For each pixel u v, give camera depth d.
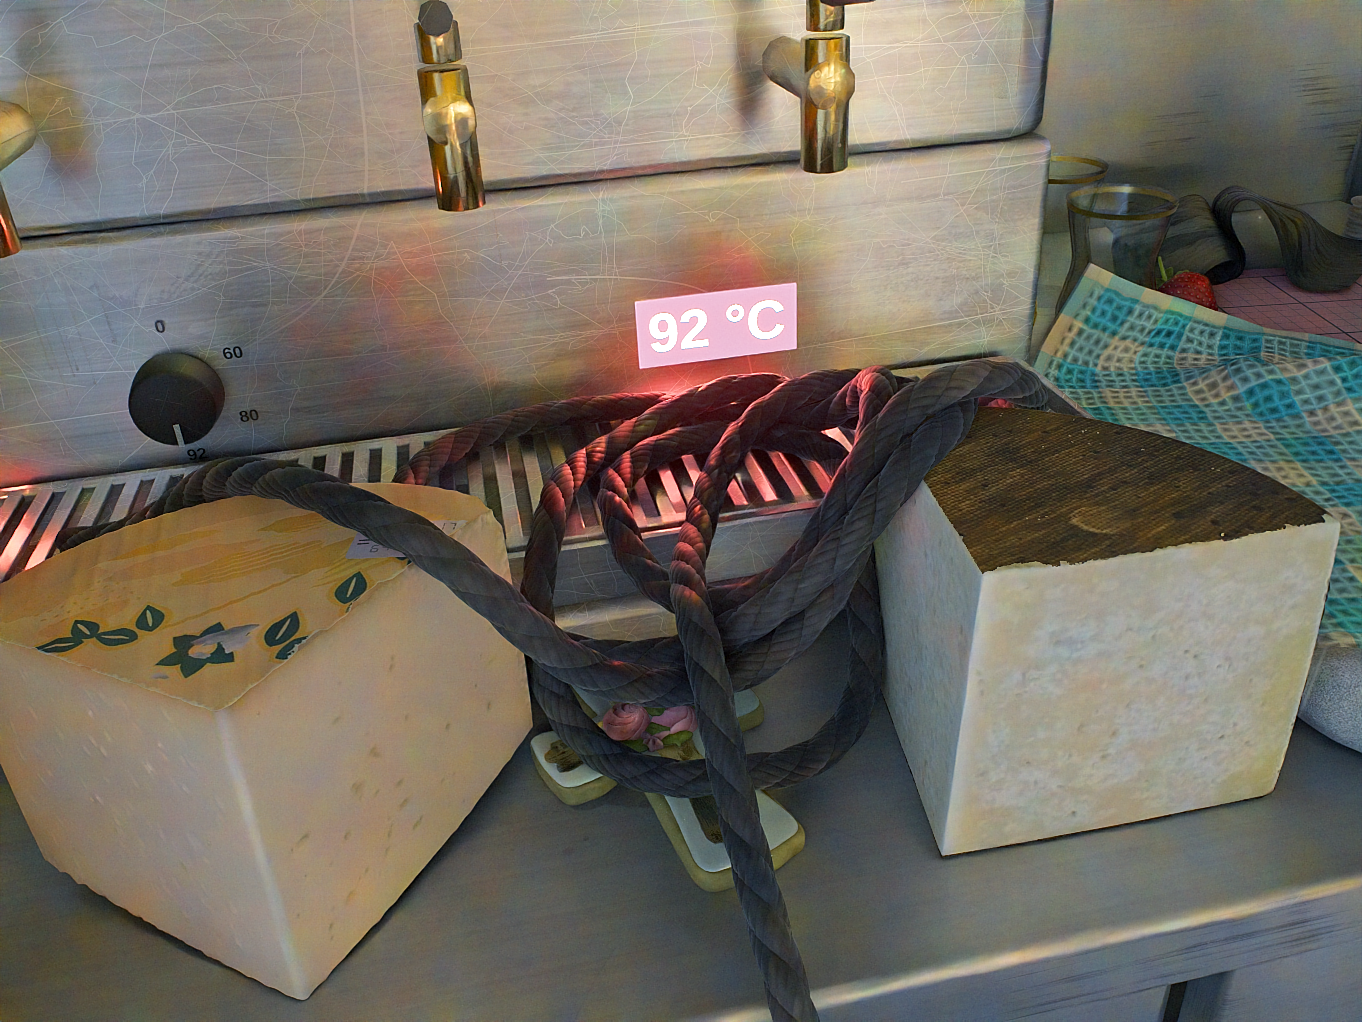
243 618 0.291
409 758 0.327
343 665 0.294
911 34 0.454
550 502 0.397
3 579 0.397
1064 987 0.323
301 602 0.296
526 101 0.435
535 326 0.478
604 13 0.426
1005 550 0.302
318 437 0.482
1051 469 0.339
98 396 0.454
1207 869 0.334
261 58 0.410
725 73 0.446
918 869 0.339
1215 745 0.341
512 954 0.320
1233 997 0.379
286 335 0.458
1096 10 0.788
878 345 0.516
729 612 0.344
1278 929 0.331
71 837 0.328
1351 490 0.510
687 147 0.456
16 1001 0.314
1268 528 0.305
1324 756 0.372
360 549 0.316
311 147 0.427
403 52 0.418
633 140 0.451
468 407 0.489
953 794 0.330
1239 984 0.377
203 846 0.294
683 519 0.410
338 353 0.466
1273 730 0.343
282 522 0.332
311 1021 0.305
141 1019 0.308
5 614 0.301
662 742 0.378
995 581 0.295
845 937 0.320
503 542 0.344
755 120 0.457
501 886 0.341
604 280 0.475
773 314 0.498
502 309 0.472
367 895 0.324
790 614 0.335
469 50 0.423
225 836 0.286
